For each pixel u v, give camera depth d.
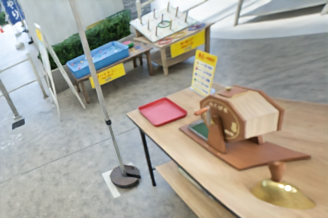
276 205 0.940
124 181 2.089
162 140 1.392
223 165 1.115
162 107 1.639
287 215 0.915
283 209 0.930
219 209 1.460
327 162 1.035
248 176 1.042
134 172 2.126
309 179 0.995
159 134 1.442
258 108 0.981
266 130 1.010
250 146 1.130
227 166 1.105
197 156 1.207
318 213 0.913
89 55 1.595
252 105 0.986
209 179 1.083
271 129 1.009
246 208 0.950
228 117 1.035
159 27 3.409
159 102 1.693
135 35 4.086
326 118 1.185
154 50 3.897
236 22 3.716
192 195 1.584
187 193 1.608
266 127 1.003
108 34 4.128
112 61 3.366
